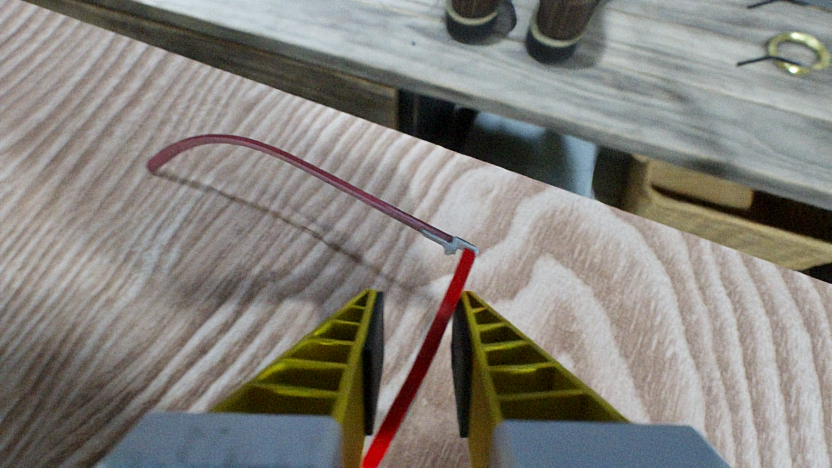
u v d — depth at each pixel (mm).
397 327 153
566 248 167
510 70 605
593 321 155
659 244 168
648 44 630
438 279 161
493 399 74
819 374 147
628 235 170
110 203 174
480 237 169
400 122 722
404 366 147
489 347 92
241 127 191
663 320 155
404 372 146
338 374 84
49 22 220
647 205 783
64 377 145
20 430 138
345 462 74
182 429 60
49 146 186
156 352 149
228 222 171
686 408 142
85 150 185
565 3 533
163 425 60
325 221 171
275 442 57
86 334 151
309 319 154
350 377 80
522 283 161
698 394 144
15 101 197
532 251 166
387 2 665
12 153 184
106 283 159
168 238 168
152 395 143
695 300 158
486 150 941
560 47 581
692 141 553
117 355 148
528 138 955
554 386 85
